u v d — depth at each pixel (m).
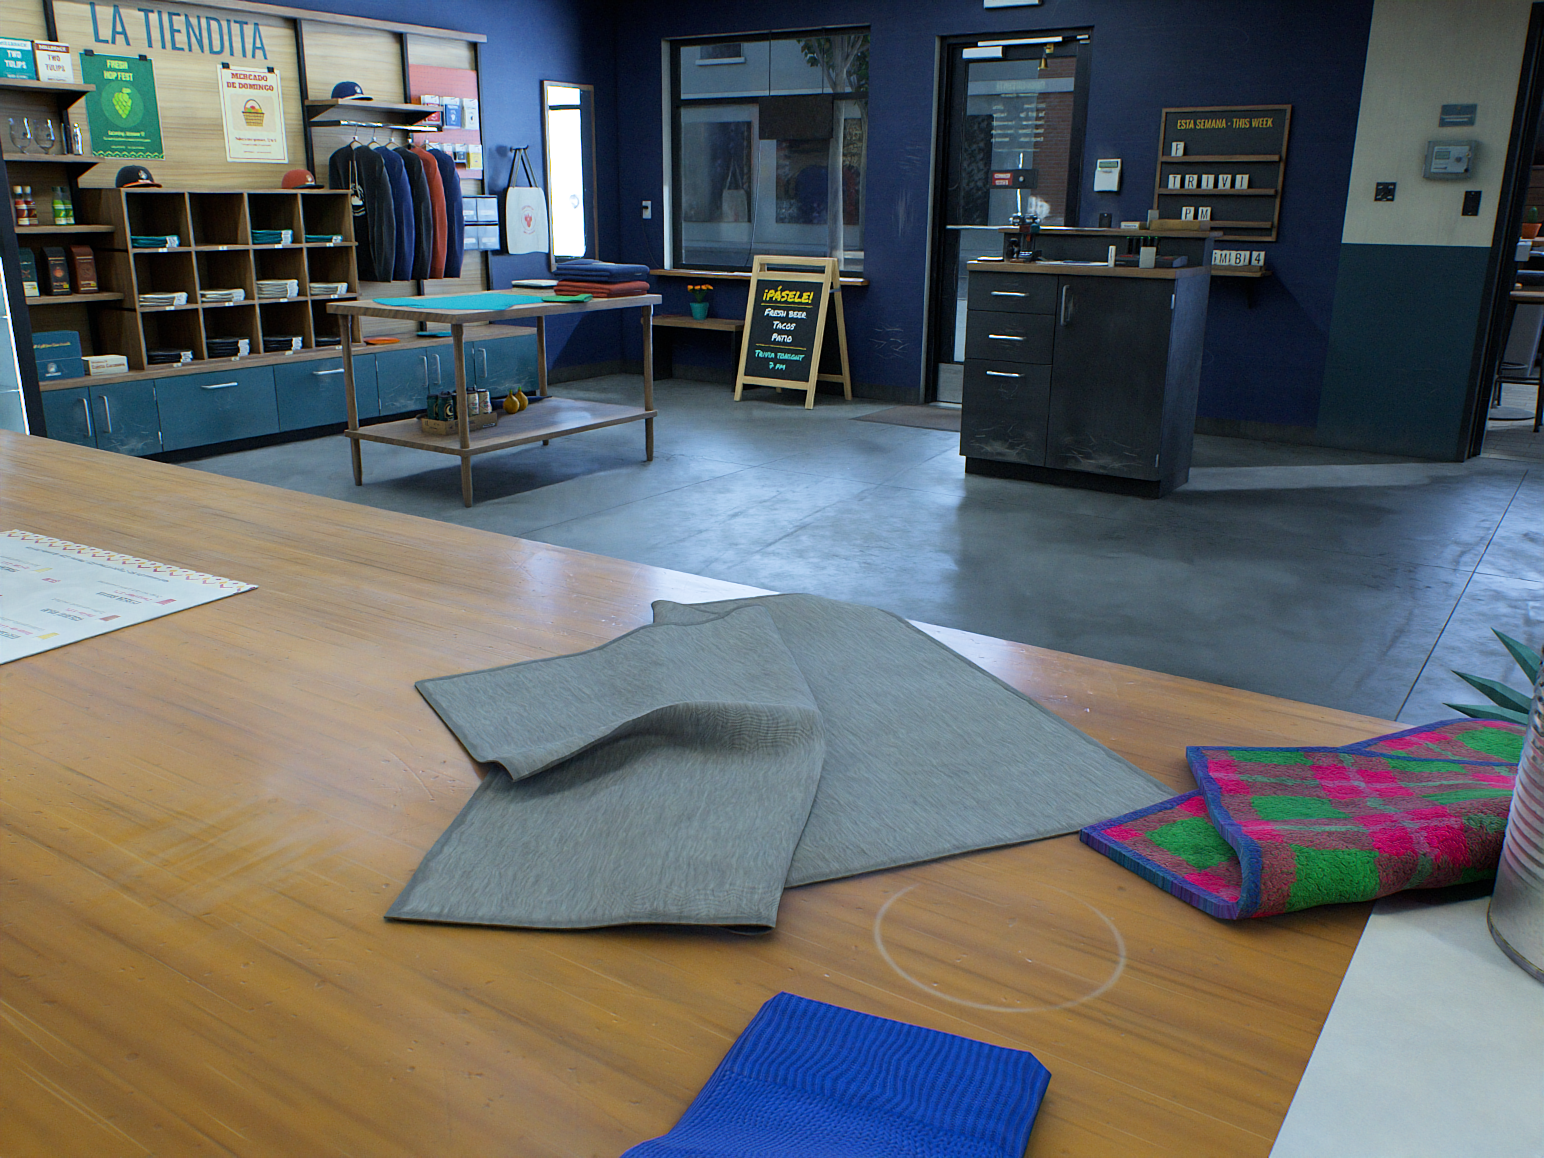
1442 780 0.426
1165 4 6.715
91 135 5.945
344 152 6.859
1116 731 0.488
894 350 8.092
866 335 8.179
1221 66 6.634
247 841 0.400
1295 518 5.282
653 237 8.941
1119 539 4.934
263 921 0.357
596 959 0.340
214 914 0.360
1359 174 6.397
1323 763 0.442
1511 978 0.335
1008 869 0.388
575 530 4.995
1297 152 6.530
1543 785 0.330
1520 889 0.339
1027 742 0.475
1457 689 3.453
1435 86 6.127
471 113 7.673
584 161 8.644
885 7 7.585
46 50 5.537
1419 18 6.098
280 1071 0.296
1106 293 5.444
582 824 0.407
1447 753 0.461
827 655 0.563
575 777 0.441
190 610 0.619
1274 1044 0.309
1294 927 0.358
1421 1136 0.278
